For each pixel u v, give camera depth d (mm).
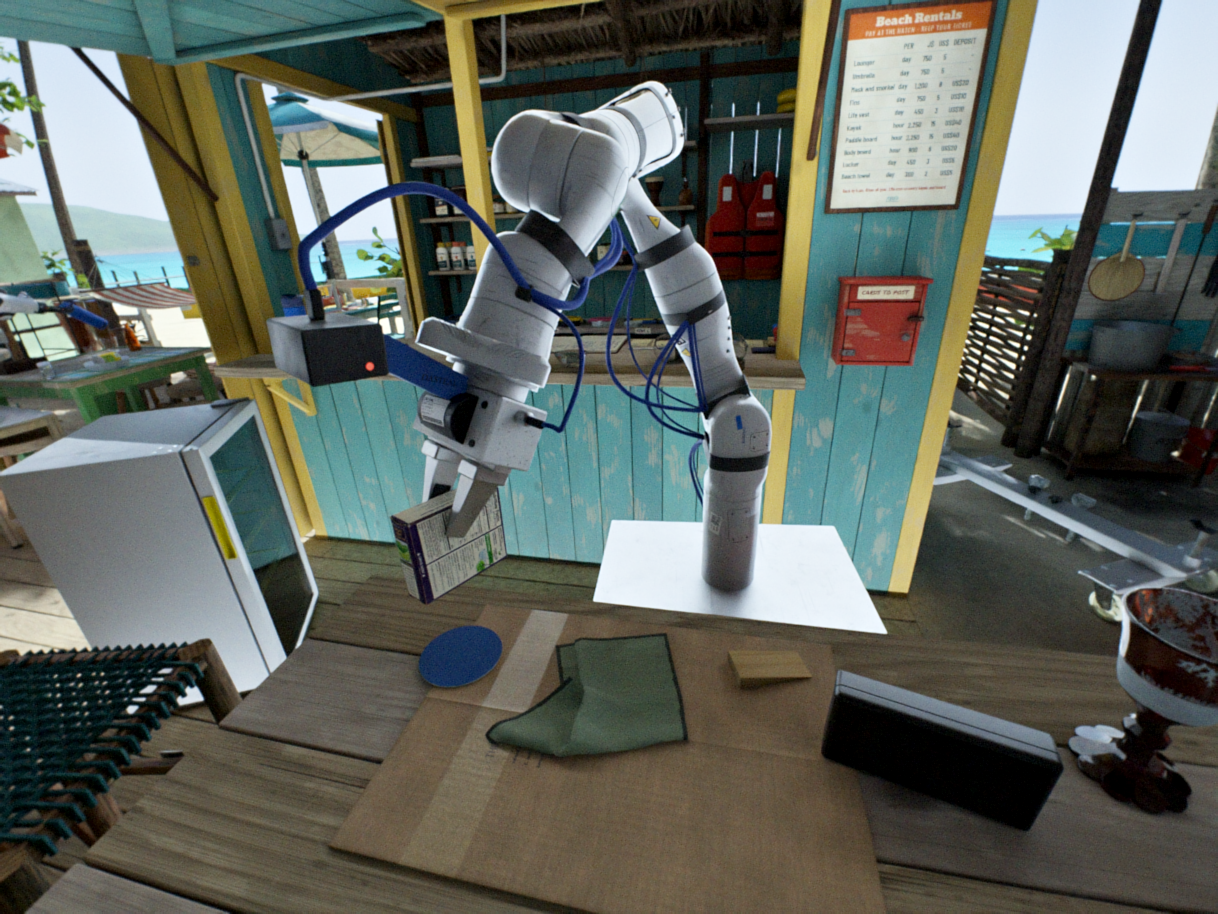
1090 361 2711
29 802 548
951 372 1633
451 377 379
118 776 606
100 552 1377
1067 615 1863
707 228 2852
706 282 696
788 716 502
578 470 2068
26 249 6602
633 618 644
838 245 1561
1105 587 1781
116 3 1151
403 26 1479
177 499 1386
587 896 371
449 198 340
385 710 531
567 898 370
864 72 1368
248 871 395
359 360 308
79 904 375
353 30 1476
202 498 1404
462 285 3458
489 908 370
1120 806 413
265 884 387
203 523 1429
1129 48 2292
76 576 1381
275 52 2123
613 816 422
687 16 2632
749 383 1565
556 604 673
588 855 396
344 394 2164
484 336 349
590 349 1923
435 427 394
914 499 1823
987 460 2726
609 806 430
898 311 1507
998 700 512
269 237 2147
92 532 1354
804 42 1383
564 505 2150
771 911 358
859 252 1556
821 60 1264
